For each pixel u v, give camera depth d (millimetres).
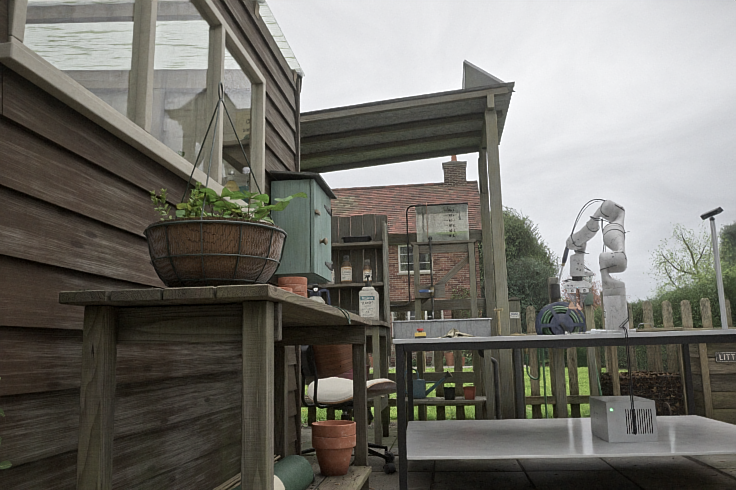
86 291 1018
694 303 11012
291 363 2725
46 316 1065
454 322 4061
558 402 4254
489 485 2857
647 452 2353
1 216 970
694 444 2490
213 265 1091
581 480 2897
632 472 3030
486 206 5061
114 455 1271
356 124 4499
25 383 1001
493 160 4039
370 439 4388
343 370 3194
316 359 3261
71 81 1160
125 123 1306
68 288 1143
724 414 4244
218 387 1869
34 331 1045
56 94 1096
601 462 3322
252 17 2365
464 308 4963
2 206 976
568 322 4148
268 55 2598
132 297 1009
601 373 4688
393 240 5139
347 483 1826
